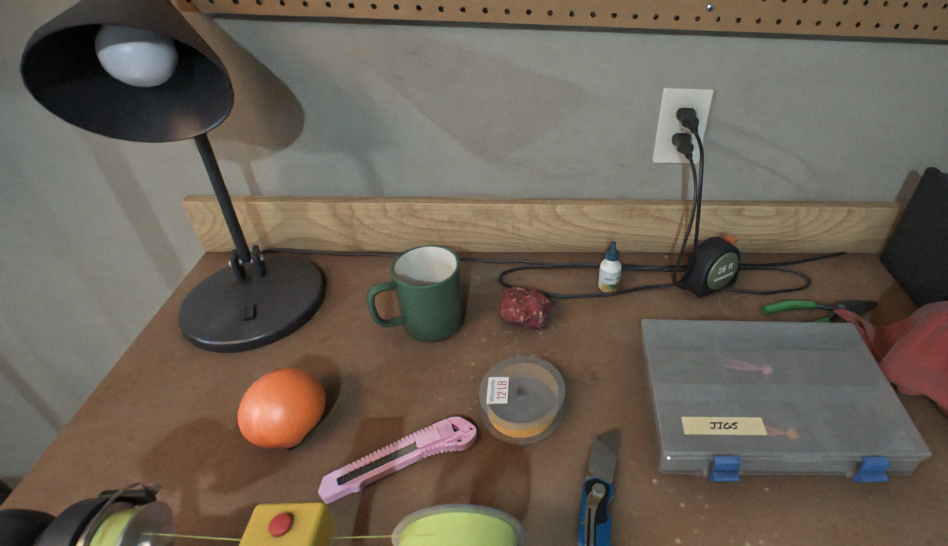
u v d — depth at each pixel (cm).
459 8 60.8
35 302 86.6
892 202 82.1
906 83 72.4
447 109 70.7
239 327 64.2
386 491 51.2
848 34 65.3
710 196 81.8
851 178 81.3
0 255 80.6
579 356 65.8
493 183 78.1
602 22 62.7
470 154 75.0
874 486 54.2
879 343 68.5
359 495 50.8
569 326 69.8
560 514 50.3
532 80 69.0
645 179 79.3
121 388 58.9
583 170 77.7
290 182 76.0
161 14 44.4
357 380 61.3
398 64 66.7
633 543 48.6
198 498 49.8
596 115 72.5
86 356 94.8
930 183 73.5
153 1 46.1
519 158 75.9
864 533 50.4
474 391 60.9
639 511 50.9
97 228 78.7
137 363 61.7
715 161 78.1
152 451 53.3
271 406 50.3
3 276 83.0
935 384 59.1
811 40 68.0
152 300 87.8
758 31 64.4
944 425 60.5
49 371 96.5
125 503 33.7
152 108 51.6
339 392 59.9
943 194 71.1
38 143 70.2
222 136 71.1
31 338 91.3
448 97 69.7
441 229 78.1
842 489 53.7
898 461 56.6
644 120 73.4
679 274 79.4
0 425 105.0
